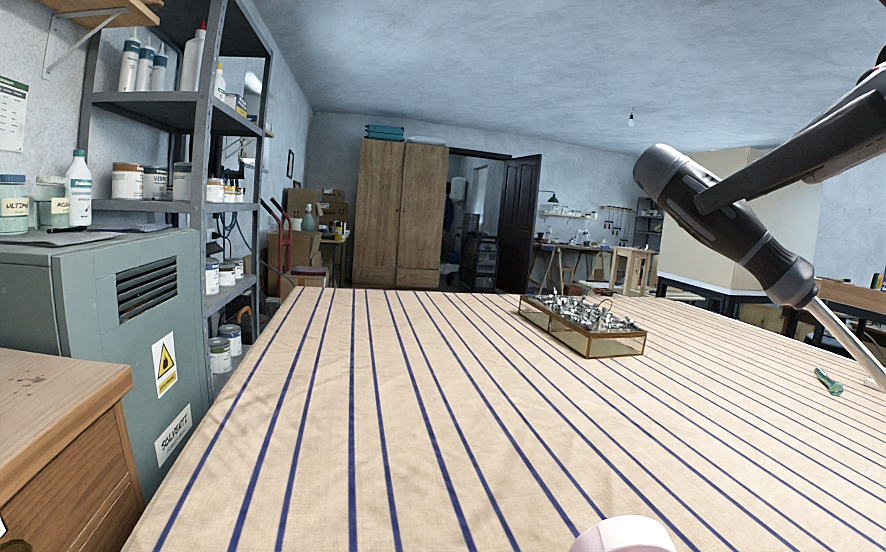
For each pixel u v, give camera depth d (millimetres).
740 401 477
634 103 3444
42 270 414
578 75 2997
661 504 281
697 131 3961
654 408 464
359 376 512
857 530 202
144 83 964
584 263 6297
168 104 1011
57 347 434
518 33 2381
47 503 266
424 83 3696
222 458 301
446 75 3395
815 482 278
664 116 3659
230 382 443
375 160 4813
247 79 2502
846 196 3008
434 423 411
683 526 252
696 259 1981
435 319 825
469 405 459
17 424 261
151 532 202
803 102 2395
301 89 4044
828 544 198
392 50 2875
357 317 787
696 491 294
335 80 3718
